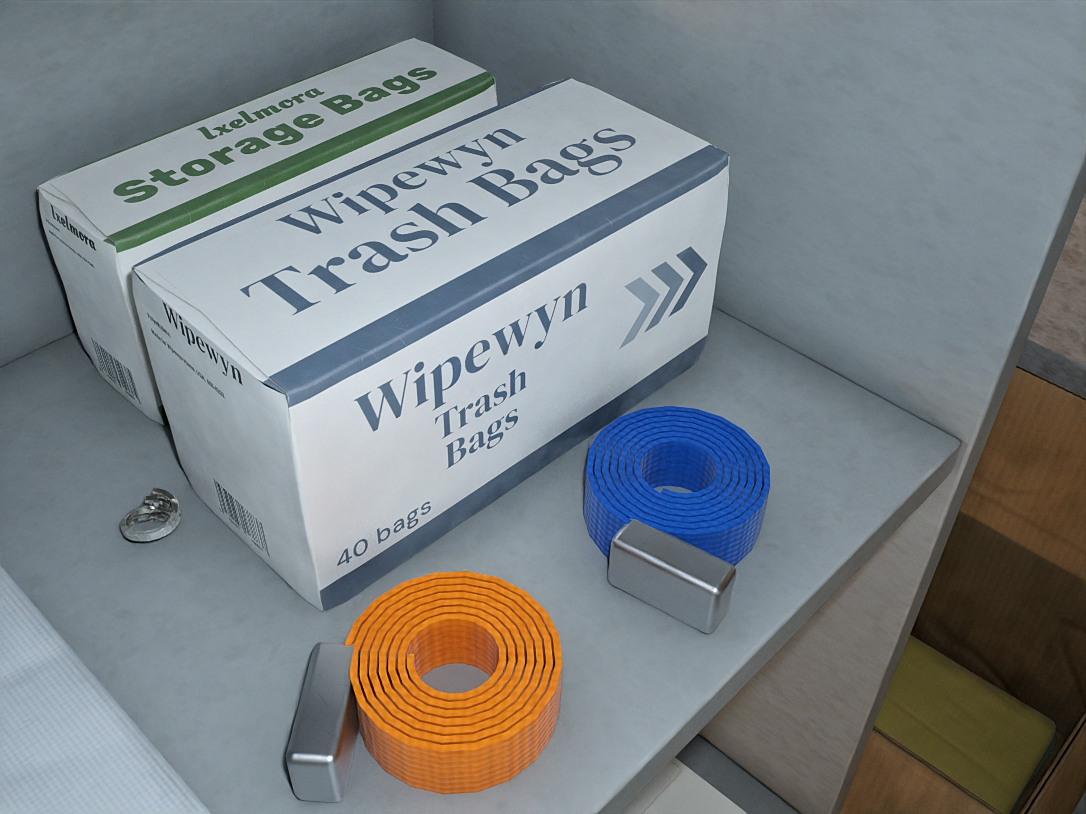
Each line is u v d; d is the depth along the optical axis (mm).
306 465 355
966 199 427
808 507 451
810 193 476
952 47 402
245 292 371
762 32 454
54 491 445
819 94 449
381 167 432
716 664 395
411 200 415
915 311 468
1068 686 1171
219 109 519
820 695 640
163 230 423
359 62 525
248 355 348
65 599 407
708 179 441
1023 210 413
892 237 458
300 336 355
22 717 288
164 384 407
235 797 353
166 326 377
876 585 564
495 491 443
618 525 413
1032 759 1138
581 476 460
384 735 345
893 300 473
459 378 389
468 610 377
